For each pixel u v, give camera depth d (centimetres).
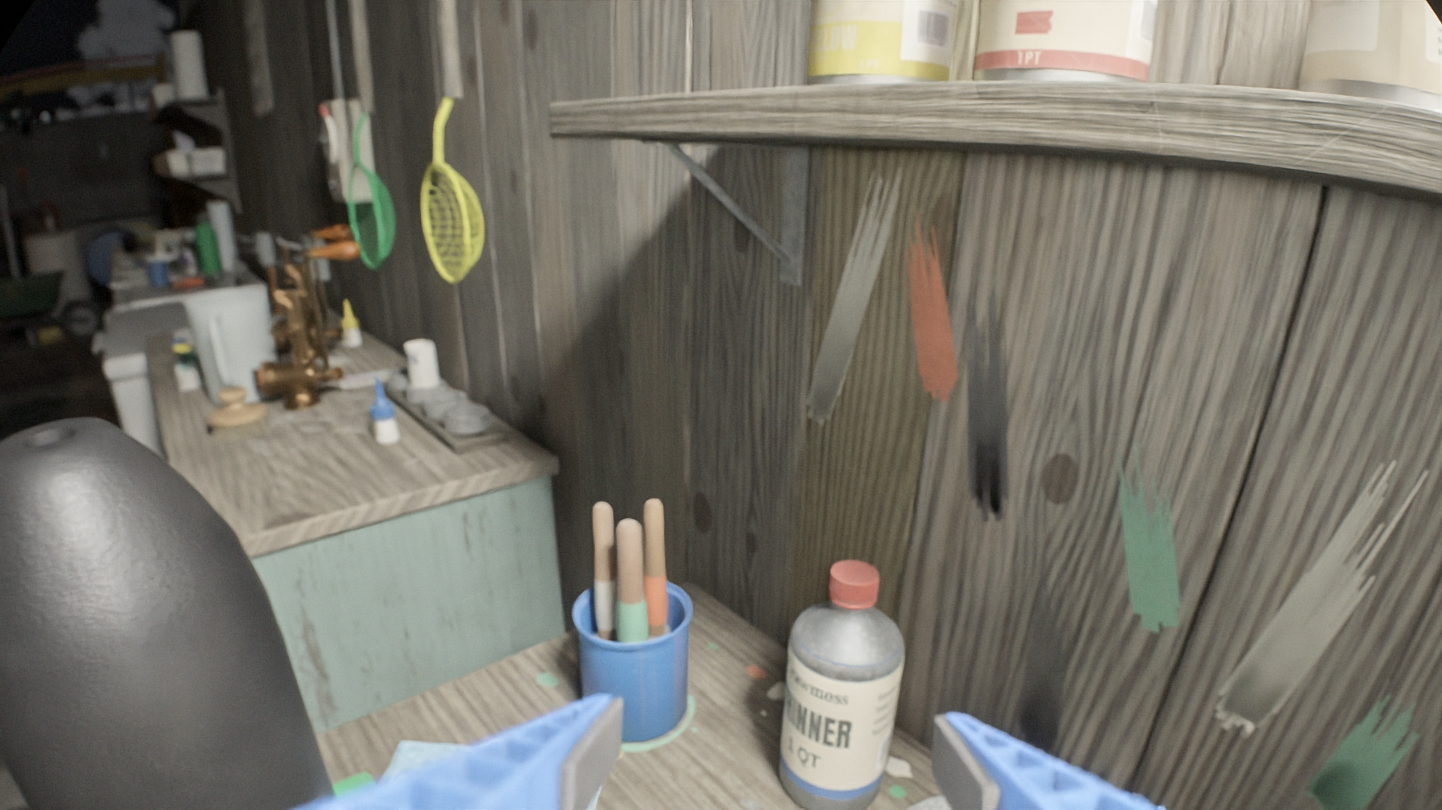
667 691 64.4
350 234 147.2
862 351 62.9
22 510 22.4
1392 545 36.6
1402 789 38.2
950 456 58.8
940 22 39.1
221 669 27.1
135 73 681.8
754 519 80.9
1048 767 9.2
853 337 63.0
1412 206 31.9
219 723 27.2
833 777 56.4
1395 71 21.2
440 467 105.5
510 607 116.0
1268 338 39.3
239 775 28.3
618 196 84.6
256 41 222.3
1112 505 49.4
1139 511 47.8
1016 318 51.3
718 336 77.4
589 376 101.3
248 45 234.7
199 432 116.2
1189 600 46.7
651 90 75.0
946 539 61.3
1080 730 55.8
